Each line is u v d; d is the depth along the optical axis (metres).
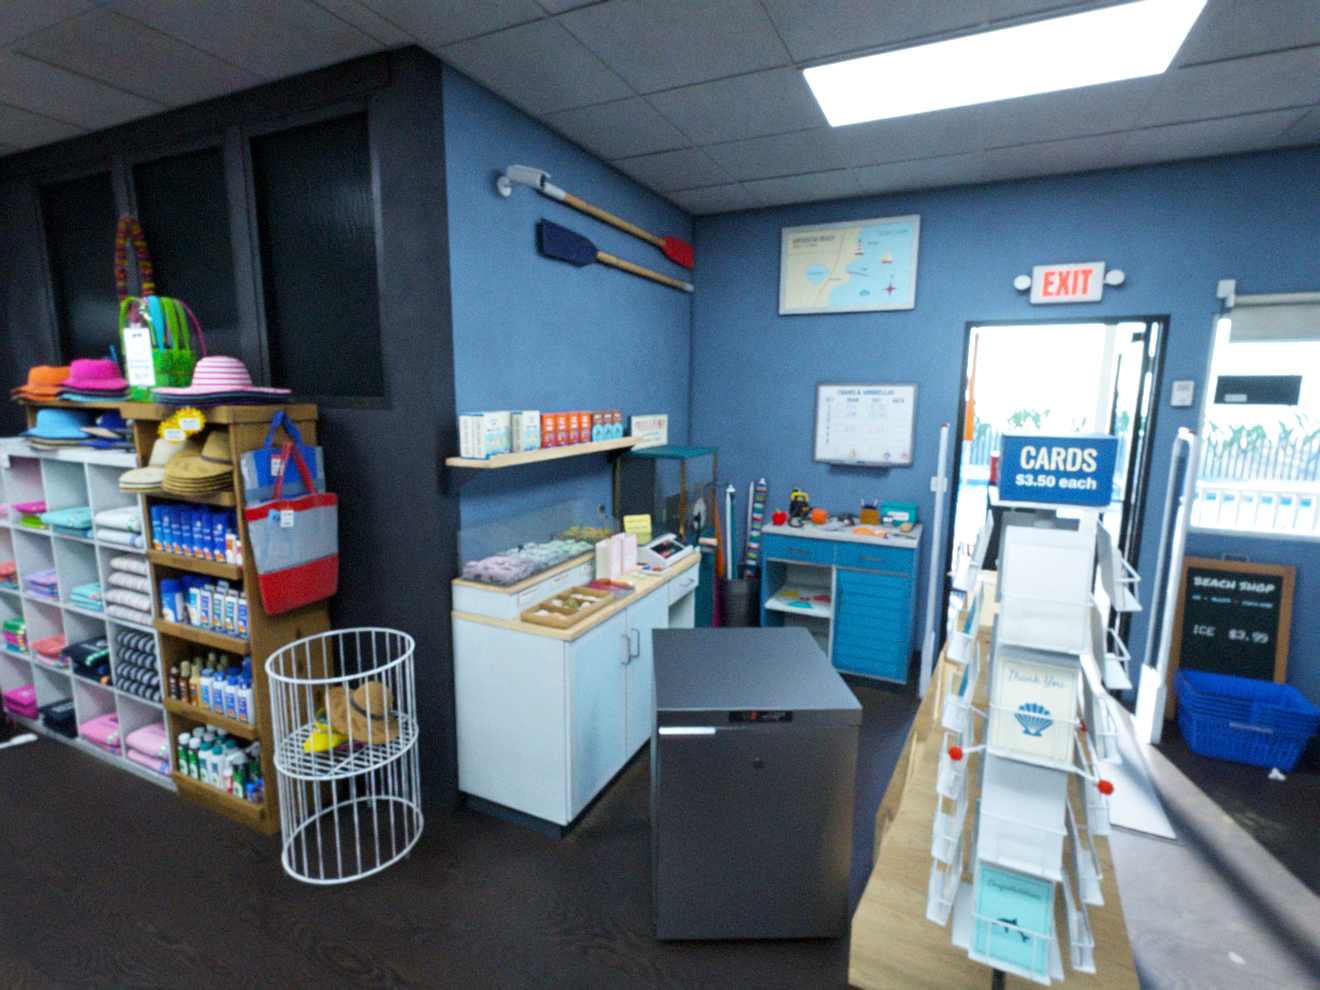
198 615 2.558
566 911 2.177
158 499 2.612
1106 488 1.165
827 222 4.018
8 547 3.342
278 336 2.770
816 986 1.914
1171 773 2.996
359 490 2.621
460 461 2.434
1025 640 1.223
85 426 2.893
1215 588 3.407
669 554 3.224
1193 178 3.261
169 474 2.289
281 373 2.795
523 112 2.729
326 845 2.482
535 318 2.908
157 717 3.030
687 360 4.486
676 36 2.155
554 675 2.386
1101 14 2.005
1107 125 2.861
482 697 2.554
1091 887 1.314
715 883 1.998
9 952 2.017
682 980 1.929
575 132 2.979
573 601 2.554
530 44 2.210
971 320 3.760
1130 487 3.653
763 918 2.021
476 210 2.521
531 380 2.916
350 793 2.797
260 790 2.587
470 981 1.921
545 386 3.015
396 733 2.425
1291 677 3.373
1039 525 1.282
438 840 2.512
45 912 2.167
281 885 2.284
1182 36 2.128
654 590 2.975
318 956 2.003
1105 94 2.562
